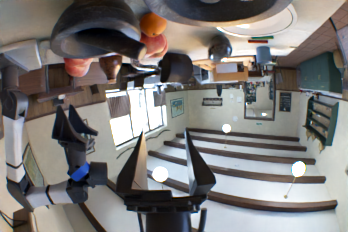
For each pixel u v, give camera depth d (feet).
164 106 16.226
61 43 0.347
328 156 4.266
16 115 0.483
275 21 0.518
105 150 9.520
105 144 9.521
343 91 2.571
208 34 1.084
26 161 2.606
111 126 9.973
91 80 2.552
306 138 9.040
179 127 19.591
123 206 6.859
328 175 3.627
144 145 0.554
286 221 3.449
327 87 3.800
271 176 7.025
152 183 9.302
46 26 0.377
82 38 0.424
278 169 8.020
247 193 6.777
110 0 0.315
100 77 2.739
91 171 0.947
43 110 5.227
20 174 0.527
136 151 0.475
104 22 0.329
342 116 2.898
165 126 16.584
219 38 1.012
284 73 11.900
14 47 0.276
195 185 0.400
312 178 4.761
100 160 9.094
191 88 20.725
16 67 0.435
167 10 0.328
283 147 10.484
